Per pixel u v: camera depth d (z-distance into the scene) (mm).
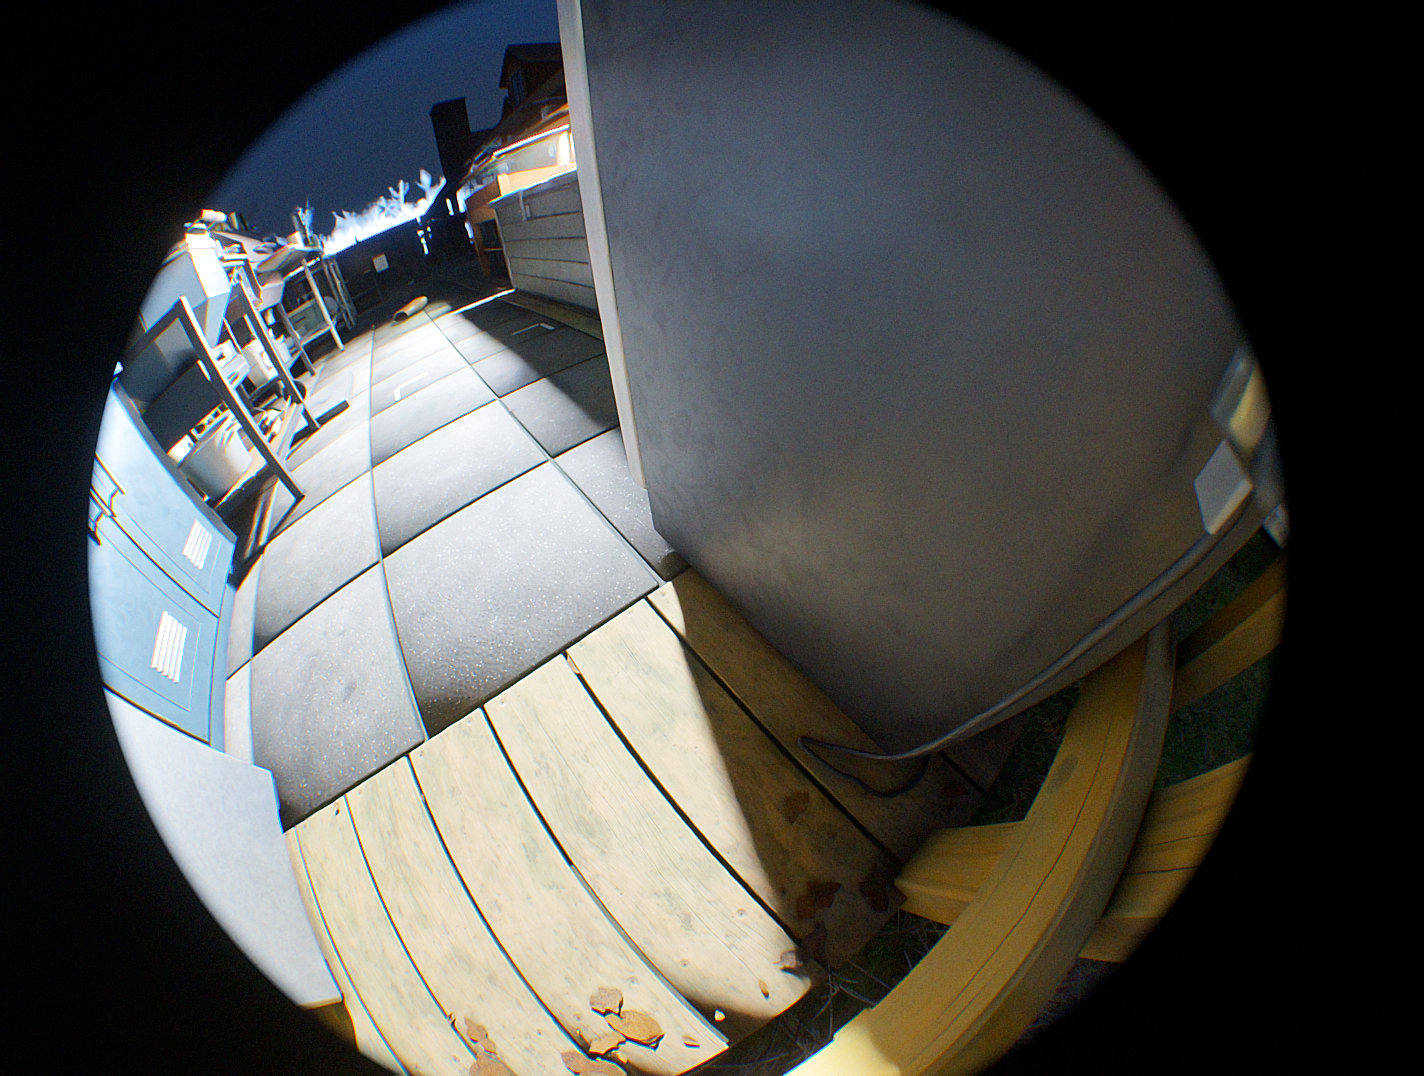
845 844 353
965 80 55
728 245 212
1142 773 109
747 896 327
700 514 471
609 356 434
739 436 327
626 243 285
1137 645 174
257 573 661
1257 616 72
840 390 218
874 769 407
